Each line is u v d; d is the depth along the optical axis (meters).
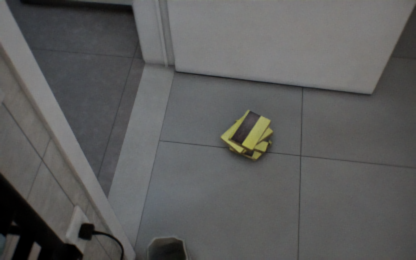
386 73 2.054
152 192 1.759
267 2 1.648
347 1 1.582
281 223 1.676
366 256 1.600
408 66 2.073
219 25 1.789
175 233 1.666
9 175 0.707
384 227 1.657
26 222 0.603
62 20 2.301
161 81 2.064
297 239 1.641
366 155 1.824
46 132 0.821
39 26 2.281
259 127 1.790
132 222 1.694
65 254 0.743
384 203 1.708
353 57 1.808
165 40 1.976
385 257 1.597
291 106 1.967
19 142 0.727
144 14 1.861
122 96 2.022
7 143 0.691
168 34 1.941
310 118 1.930
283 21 1.712
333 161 1.813
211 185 1.769
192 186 1.769
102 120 1.953
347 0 1.579
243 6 1.684
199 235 1.659
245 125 1.798
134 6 1.831
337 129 1.896
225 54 1.926
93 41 2.214
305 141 1.868
